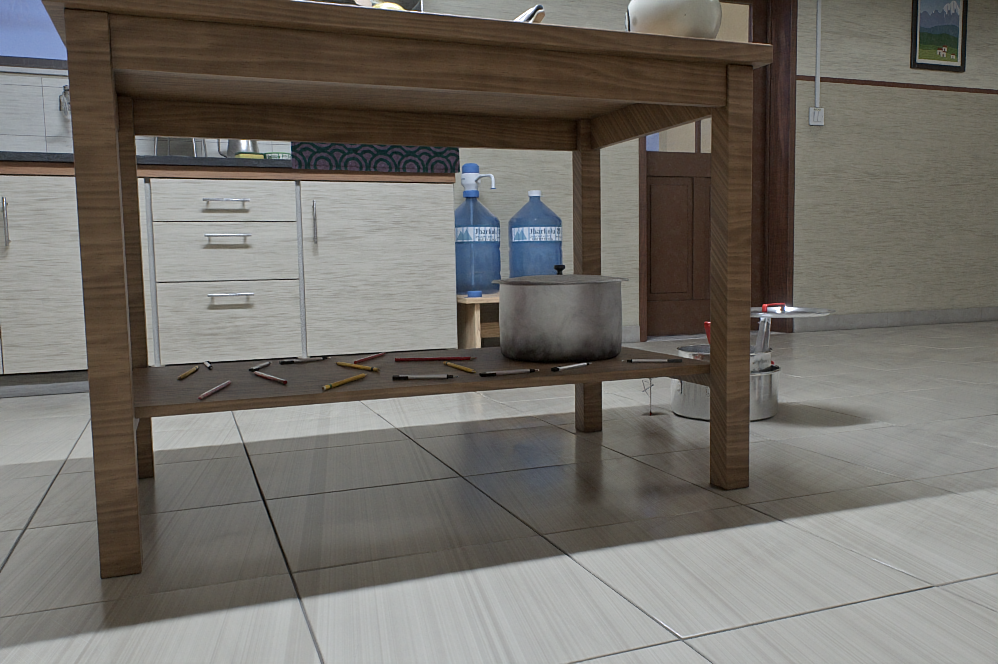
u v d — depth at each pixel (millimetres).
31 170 2856
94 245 1152
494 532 1359
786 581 1132
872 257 5002
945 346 3959
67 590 1153
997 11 5213
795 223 4774
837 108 4819
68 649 973
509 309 1718
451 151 2033
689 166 4706
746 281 1557
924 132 5074
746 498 1526
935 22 5025
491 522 1411
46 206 2883
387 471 1772
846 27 4797
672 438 2045
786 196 4750
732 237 1538
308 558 1256
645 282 4435
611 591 1108
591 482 1653
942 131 5126
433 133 1952
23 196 2855
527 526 1386
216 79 1555
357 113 1884
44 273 2896
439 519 1433
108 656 953
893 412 2330
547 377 1484
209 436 2179
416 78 1306
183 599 1111
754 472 1708
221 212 3092
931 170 5119
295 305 3216
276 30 1225
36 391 2947
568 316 1657
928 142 5092
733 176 1528
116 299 1167
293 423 2335
